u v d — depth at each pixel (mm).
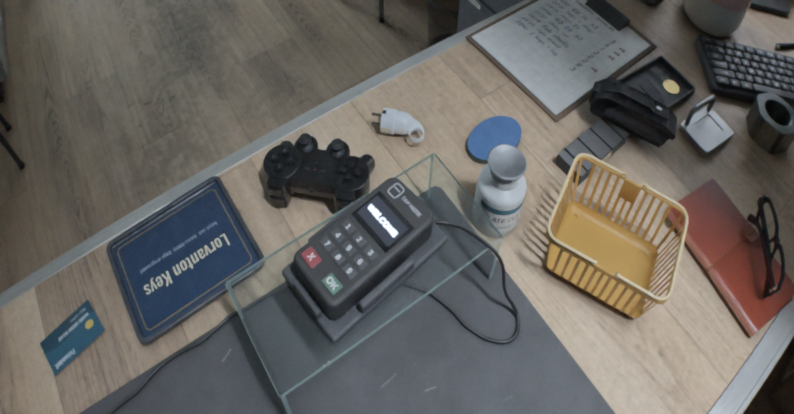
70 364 621
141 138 1948
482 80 890
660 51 946
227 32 2275
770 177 784
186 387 609
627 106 779
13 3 2505
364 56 2175
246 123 1980
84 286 682
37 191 1816
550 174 784
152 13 2374
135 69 2161
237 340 643
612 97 786
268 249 716
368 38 2237
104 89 2101
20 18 2422
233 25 2301
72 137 1958
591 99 819
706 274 685
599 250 710
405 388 613
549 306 670
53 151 1921
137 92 2084
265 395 607
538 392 608
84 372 616
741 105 874
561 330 652
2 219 1747
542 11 990
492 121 827
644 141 822
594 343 642
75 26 2351
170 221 733
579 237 721
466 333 649
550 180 778
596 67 907
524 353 634
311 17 2319
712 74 894
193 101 2048
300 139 744
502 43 935
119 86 2107
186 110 2022
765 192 767
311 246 568
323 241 570
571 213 742
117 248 708
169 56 2199
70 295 674
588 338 645
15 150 1928
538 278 692
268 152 745
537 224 737
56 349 629
